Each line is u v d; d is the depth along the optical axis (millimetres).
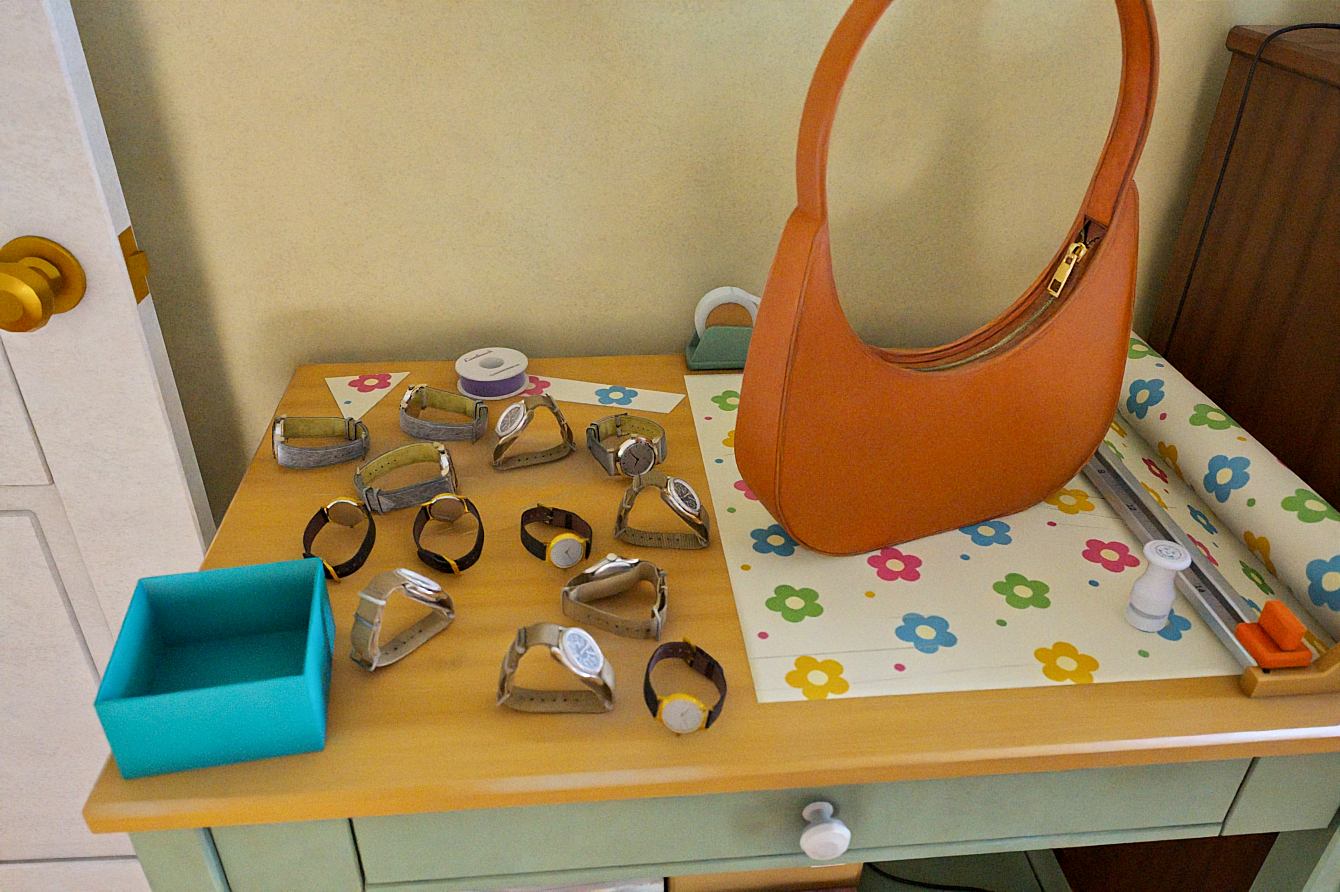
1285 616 627
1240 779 660
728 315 979
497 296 1027
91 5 853
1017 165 1006
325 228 973
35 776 1040
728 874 1096
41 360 791
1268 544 713
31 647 949
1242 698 635
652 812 622
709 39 915
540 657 656
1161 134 1003
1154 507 785
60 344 785
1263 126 891
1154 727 613
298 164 939
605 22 899
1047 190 1023
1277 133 874
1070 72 962
